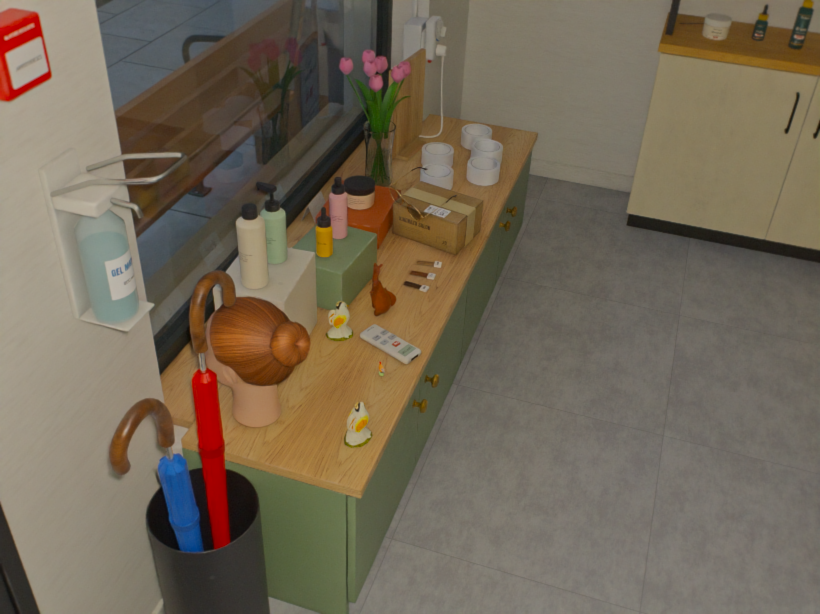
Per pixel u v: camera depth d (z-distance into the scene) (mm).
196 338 1470
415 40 2772
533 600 2004
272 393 1768
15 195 1175
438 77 3162
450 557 2091
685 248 3255
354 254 2107
